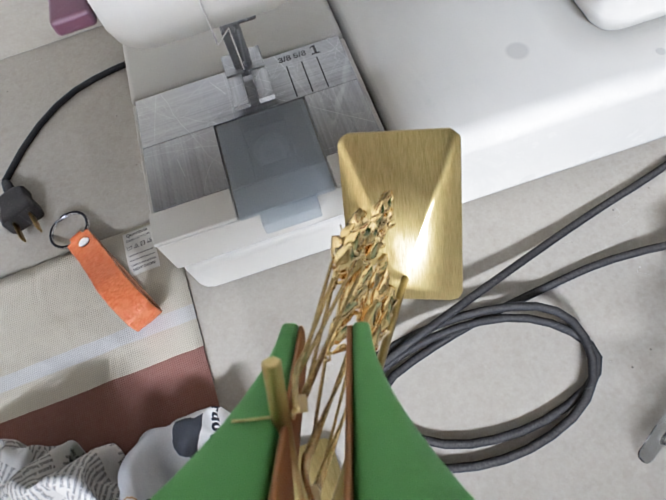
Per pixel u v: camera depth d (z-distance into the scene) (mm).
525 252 322
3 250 371
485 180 304
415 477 69
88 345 330
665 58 270
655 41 275
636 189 327
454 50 289
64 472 249
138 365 320
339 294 108
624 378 285
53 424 311
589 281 310
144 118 296
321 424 102
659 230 317
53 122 416
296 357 97
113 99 418
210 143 283
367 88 294
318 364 96
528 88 272
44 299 348
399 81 285
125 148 395
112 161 391
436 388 295
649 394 280
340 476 120
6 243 373
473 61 284
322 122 280
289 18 315
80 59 442
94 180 386
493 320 298
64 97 419
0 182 397
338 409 115
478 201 340
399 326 313
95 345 329
